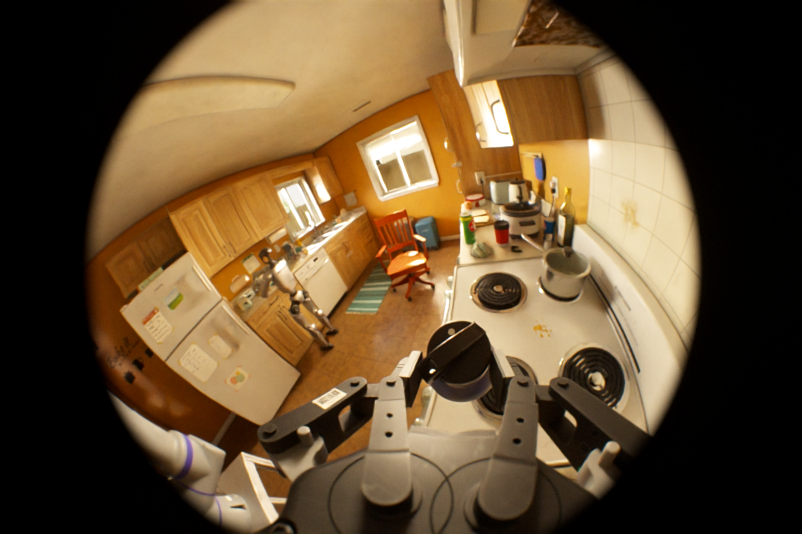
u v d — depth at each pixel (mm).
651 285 149
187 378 640
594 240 373
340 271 2583
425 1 288
